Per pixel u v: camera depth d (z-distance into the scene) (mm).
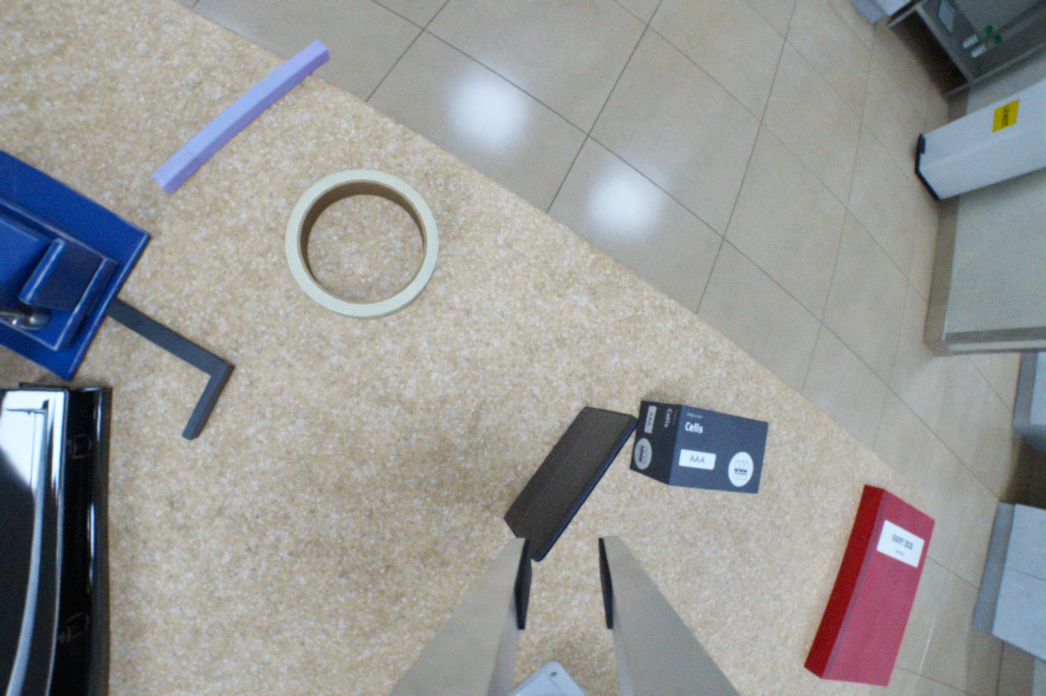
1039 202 1438
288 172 240
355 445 245
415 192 245
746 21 1459
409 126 1034
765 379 344
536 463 278
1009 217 1519
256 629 220
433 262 246
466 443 265
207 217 225
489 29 1116
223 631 214
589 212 1176
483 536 265
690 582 312
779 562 343
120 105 208
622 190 1214
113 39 207
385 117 260
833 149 1564
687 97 1320
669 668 78
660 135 1272
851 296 1530
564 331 289
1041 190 1449
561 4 1195
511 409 275
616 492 295
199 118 224
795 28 1564
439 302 265
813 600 357
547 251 289
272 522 228
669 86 1300
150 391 211
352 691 233
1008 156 1458
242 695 213
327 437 240
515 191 1112
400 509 251
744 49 1437
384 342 253
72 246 166
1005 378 2051
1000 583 1811
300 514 233
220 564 217
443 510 258
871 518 363
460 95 1080
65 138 198
